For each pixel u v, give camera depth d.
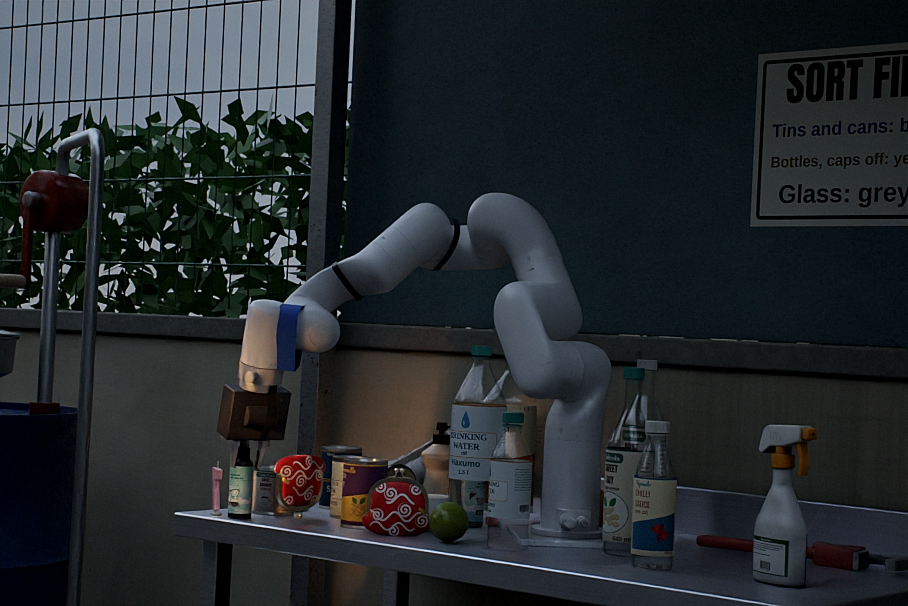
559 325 2.814
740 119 3.038
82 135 3.478
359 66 3.611
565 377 2.742
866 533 2.808
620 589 2.400
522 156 3.334
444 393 3.430
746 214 3.022
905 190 2.841
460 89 3.438
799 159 2.962
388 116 3.554
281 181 5.023
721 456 3.032
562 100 3.280
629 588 2.391
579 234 3.242
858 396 2.877
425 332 3.452
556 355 2.735
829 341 2.913
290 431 3.691
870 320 2.869
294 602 3.544
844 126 2.913
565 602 3.226
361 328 3.560
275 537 2.821
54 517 3.622
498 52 3.382
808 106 2.956
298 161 4.366
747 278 3.015
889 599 2.411
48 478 3.600
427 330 3.449
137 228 4.606
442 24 3.474
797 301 2.953
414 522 2.777
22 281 3.651
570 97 3.268
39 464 3.576
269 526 2.834
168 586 3.907
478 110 3.407
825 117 2.936
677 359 3.082
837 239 2.912
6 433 3.515
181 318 3.903
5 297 5.545
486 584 2.547
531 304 2.763
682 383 3.088
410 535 2.785
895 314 2.843
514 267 2.890
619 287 3.180
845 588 2.439
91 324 3.381
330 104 3.542
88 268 3.382
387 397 3.523
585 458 2.780
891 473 2.836
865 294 2.877
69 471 3.672
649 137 3.154
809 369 2.921
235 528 2.880
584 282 3.230
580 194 3.244
